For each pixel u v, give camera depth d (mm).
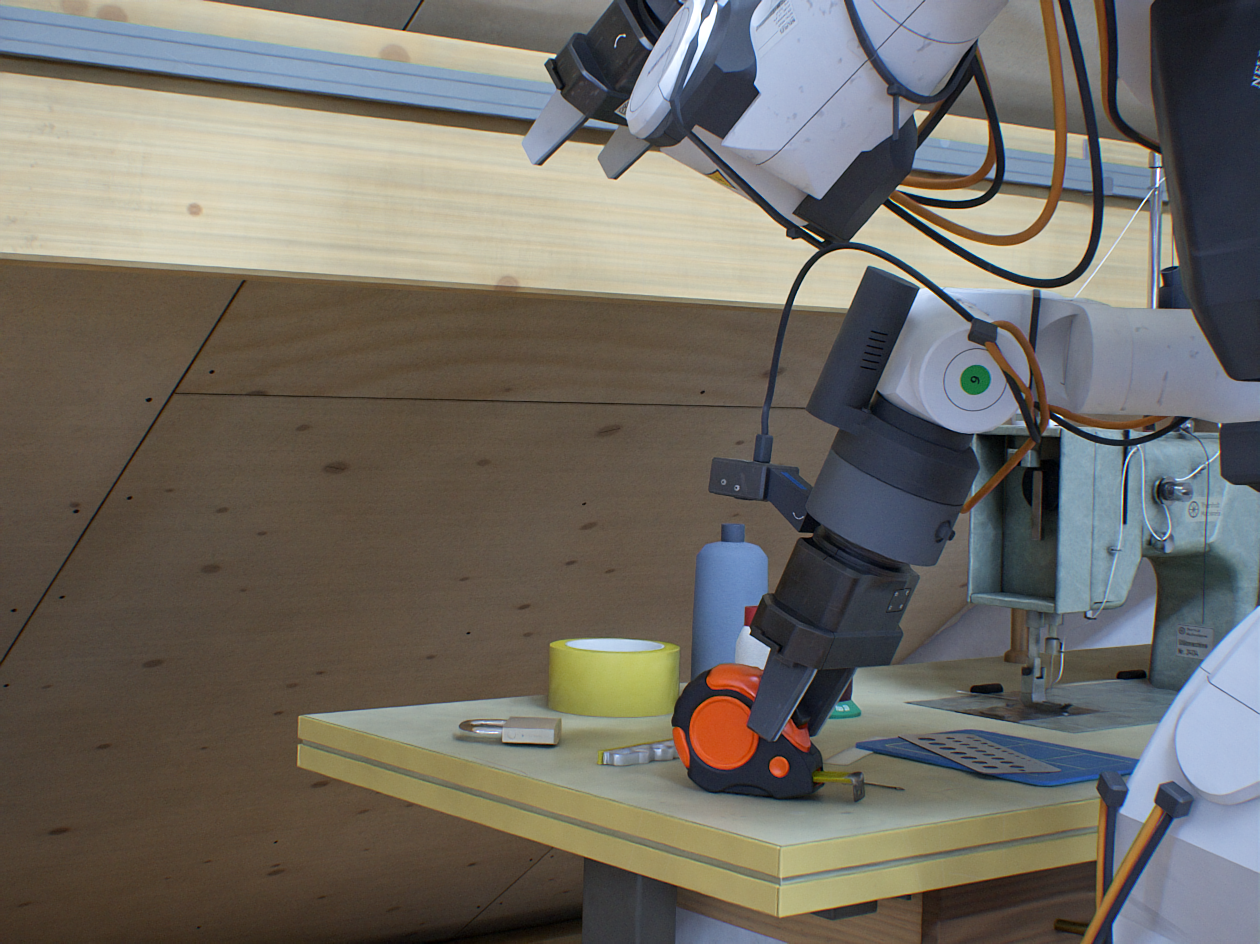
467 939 3751
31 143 1381
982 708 1705
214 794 2791
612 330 2125
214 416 1994
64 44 1373
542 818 1333
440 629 2599
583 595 2667
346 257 1533
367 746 1503
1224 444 988
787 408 2423
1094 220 939
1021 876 1317
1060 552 1641
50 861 2786
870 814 1254
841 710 1637
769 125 977
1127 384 1231
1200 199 945
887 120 970
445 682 2748
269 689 2569
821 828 1209
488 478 2302
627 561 2626
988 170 1062
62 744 2491
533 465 2314
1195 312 988
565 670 1625
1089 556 1662
